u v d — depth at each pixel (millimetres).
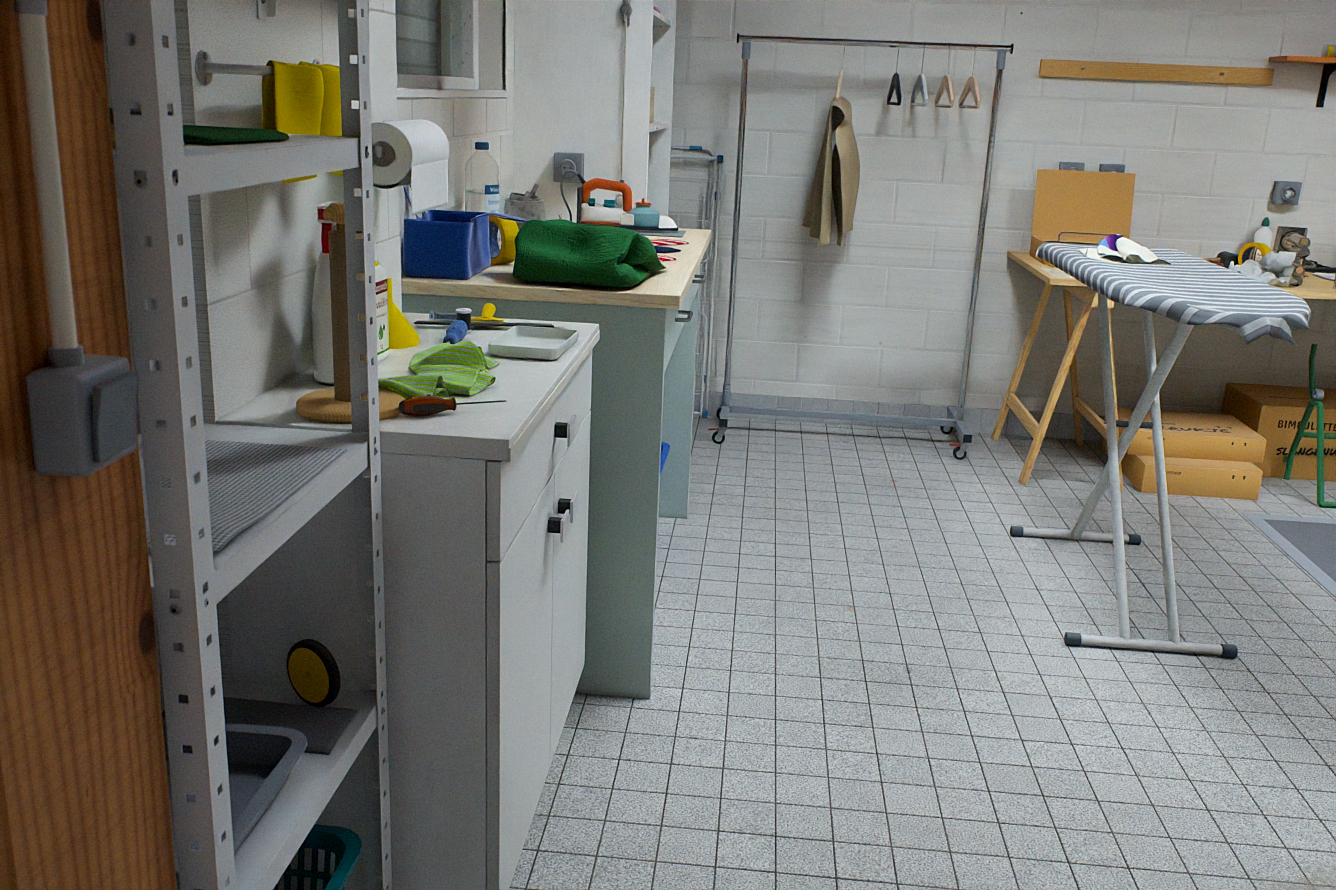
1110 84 4400
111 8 873
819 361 4788
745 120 4336
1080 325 3988
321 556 1574
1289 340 2354
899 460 4390
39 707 834
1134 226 4532
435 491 1534
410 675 1611
